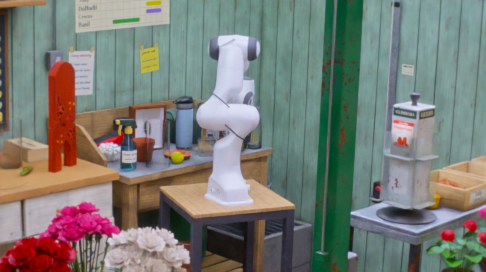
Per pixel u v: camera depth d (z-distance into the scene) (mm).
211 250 5129
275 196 3983
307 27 5106
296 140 5277
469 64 4446
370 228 3348
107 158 4223
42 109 4351
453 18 4471
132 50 4682
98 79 4560
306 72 5156
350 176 2040
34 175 3820
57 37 4337
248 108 3855
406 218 3372
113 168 4139
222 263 4879
